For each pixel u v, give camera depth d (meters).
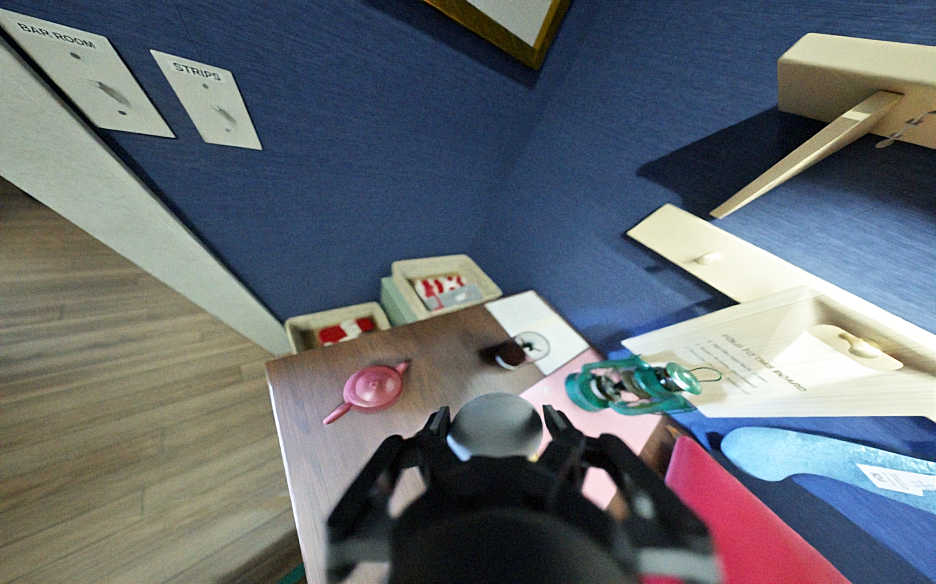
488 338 0.541
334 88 0.353
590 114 0.479
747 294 0.370
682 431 0.522
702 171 0.381
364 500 0.088
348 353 0.413
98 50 0.244
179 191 0.383
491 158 0.607
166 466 0.740
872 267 0.293
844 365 0.296
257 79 0.312
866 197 0.281
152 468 0.729
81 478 0.676
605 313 0.597
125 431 0.766
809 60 0.199
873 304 0.301
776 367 0.344
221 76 0.294
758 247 0.361
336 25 0.300
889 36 0.244
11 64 0.224
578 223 0.575
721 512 0.325
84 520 0.630
